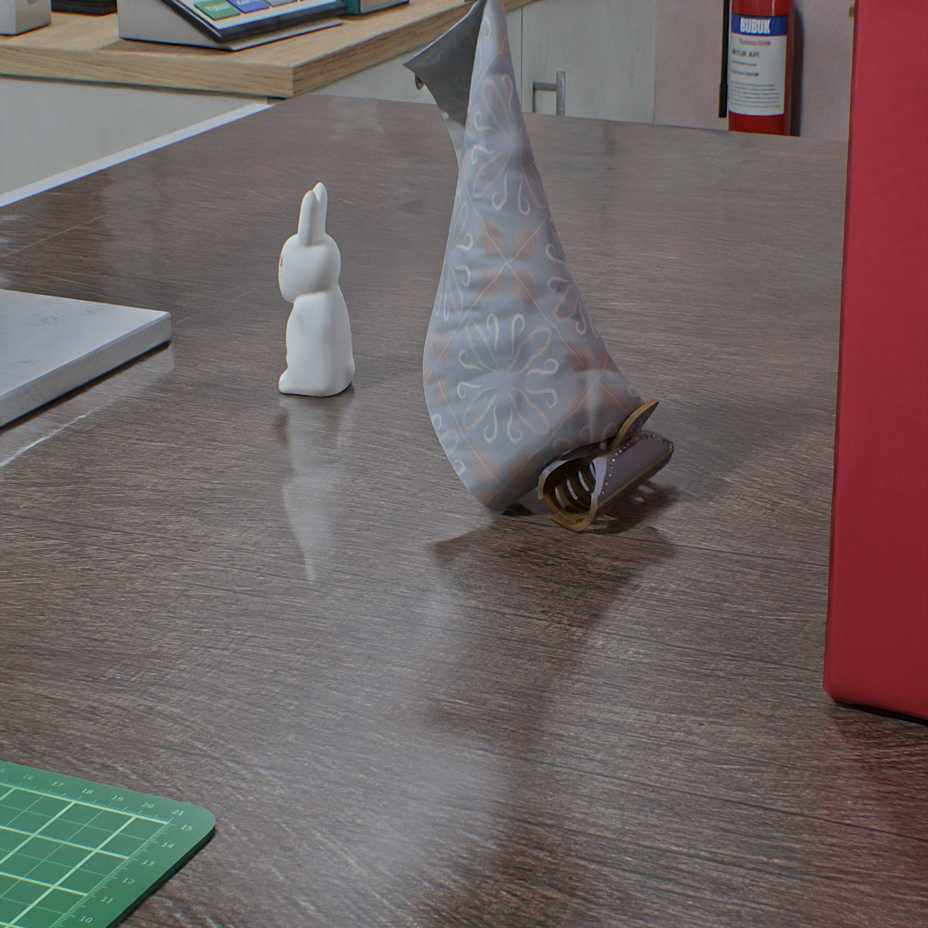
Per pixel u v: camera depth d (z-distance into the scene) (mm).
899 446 818
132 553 1007
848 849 760
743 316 1363
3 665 896
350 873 745
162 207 1626
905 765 817
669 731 842
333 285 1212
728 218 1596
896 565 830
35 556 1003
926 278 796
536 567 992
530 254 1017
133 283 1432
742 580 978
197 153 1798
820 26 5179
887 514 827
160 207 1626
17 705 862
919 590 828
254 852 758
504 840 765
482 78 1018
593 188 1684
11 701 866
